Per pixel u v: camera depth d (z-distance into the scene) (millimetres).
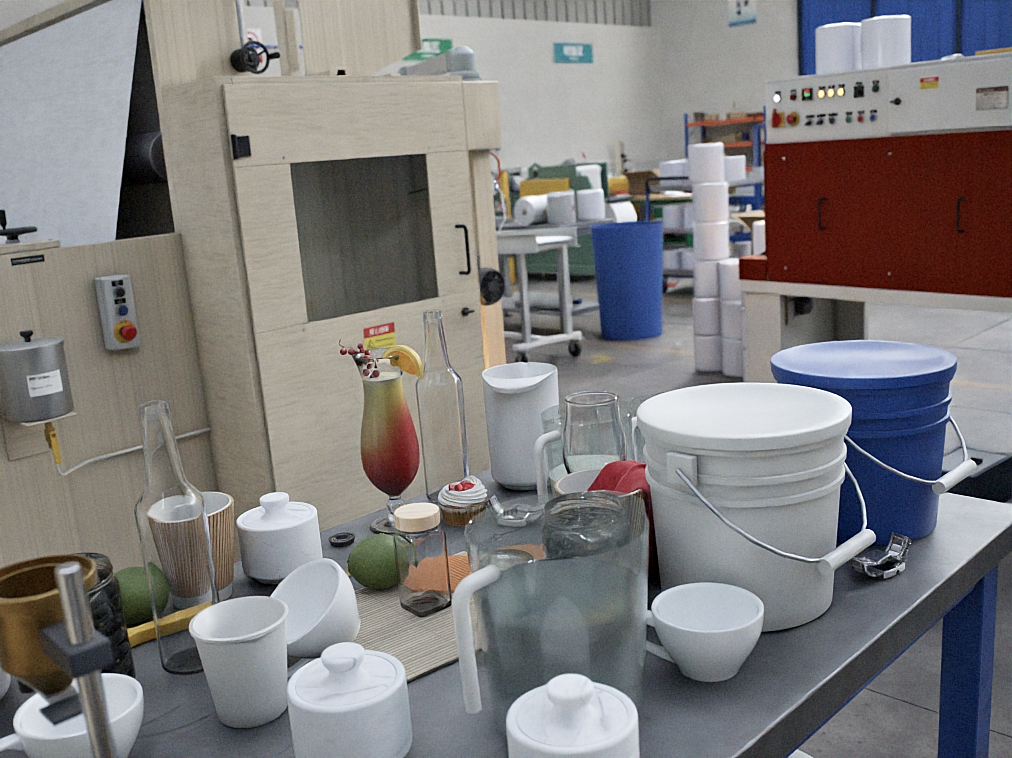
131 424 2635
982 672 1234
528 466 1397
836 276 4118
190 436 2759
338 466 2765
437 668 937
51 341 2311
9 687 959
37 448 2462
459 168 2959
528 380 1359
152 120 3086
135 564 2683
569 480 1123
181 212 2649
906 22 4019
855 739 2184
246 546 1146
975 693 1235
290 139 2548
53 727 823
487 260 3407
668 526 984
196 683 944
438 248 2935
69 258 2474
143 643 1034
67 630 553
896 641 966
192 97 2484
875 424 1094
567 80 15005
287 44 3217
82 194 3026
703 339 5721
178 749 835
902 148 3775
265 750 825
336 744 749
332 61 3230
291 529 1139
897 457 1103
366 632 1015
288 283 2590
